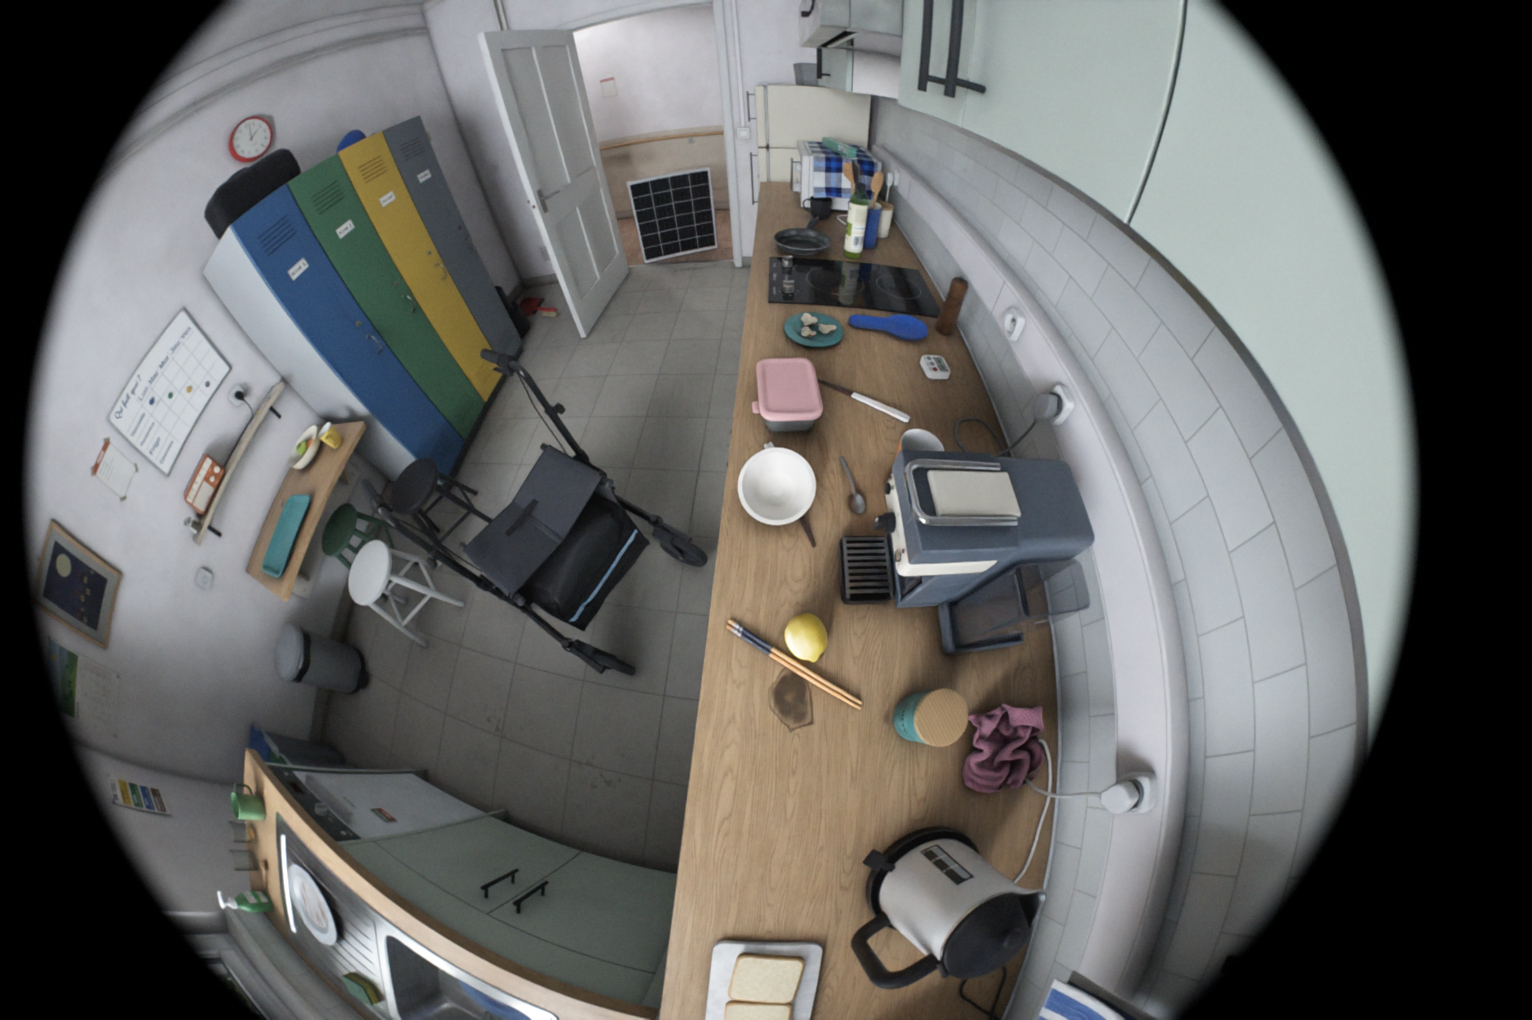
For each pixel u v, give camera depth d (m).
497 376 2.200
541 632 1.467
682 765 1.177
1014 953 0.124
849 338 0.902
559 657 1.410
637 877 0.800
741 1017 0.208
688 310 2.522
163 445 0.412
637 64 2.168
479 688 1.340
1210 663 0.167
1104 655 0.361
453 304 1.689
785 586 0.603
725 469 1.811
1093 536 0.337
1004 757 0.383
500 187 2.173
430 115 1.341
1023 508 0.366
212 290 0.510
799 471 0.650
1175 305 0.226
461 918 0.356
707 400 2.048
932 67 0.257
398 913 0.265
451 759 1.165
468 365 1.913
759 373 0.764
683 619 1.467
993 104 0.186
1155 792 0.156
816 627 0.510
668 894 0.721
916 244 1.158
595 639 1.444
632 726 1.261
